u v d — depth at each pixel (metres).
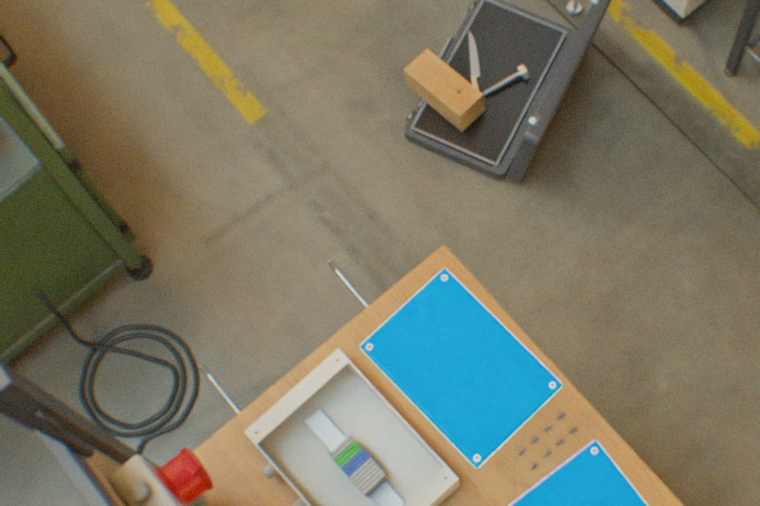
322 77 3.227
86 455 1.384
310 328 2.995
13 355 2.864
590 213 3.086
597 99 3.193
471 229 3.076
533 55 3.184
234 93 3.215
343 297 3.020
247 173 3.136
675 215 3.081
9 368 1.281
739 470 2.863
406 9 3.293
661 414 2.911
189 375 2.958
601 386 2.936
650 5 3.288
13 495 2.862
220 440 2.011
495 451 1.998
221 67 3.243
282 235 3.078
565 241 3.062
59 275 2.765
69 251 2.719
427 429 2.014
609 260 3.043
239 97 3.211
